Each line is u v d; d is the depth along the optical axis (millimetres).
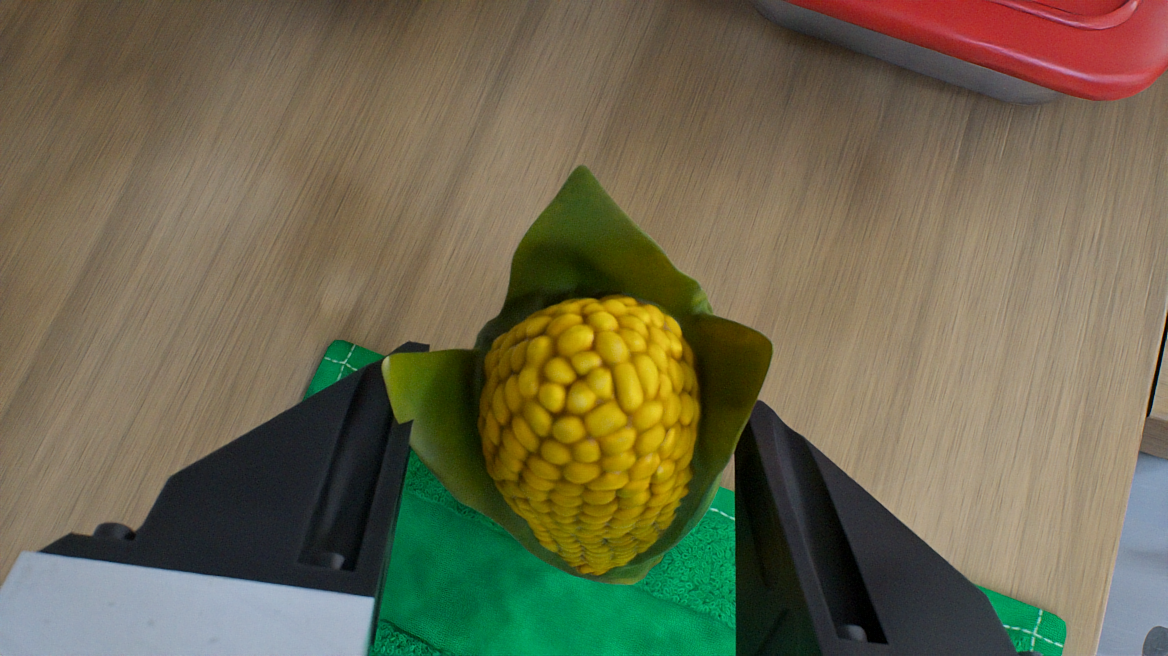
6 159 338
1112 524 271
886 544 145
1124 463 276
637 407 137
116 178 332
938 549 273
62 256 325
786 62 325
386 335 306
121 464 300
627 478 144
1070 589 267
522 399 141
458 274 311
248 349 309
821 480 157
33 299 321
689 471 155
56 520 296
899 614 132
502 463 151
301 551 121
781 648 138
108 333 314
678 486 156
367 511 134
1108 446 278
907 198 306
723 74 325
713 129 319
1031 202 302
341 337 307
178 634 105
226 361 308
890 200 306
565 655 268
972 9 272
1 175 337
